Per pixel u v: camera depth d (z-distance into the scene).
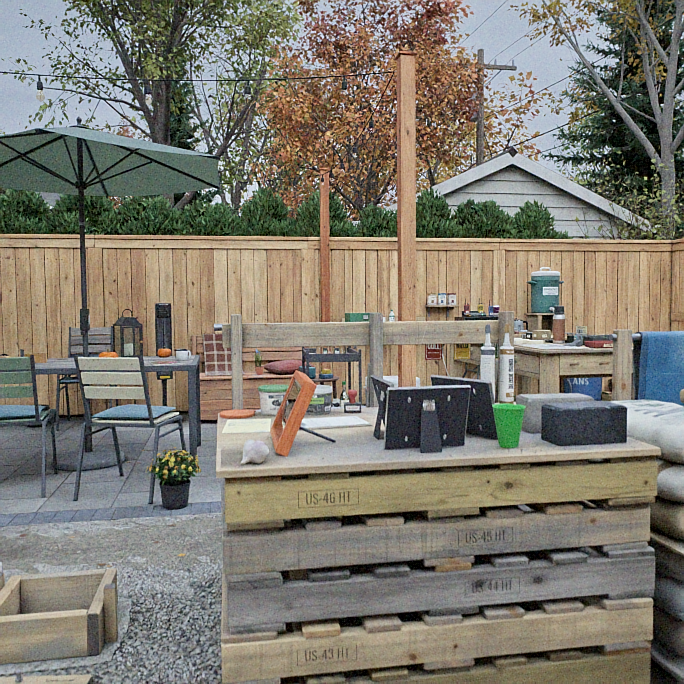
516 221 8.814
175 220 7.871
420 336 2.537
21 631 2.106
